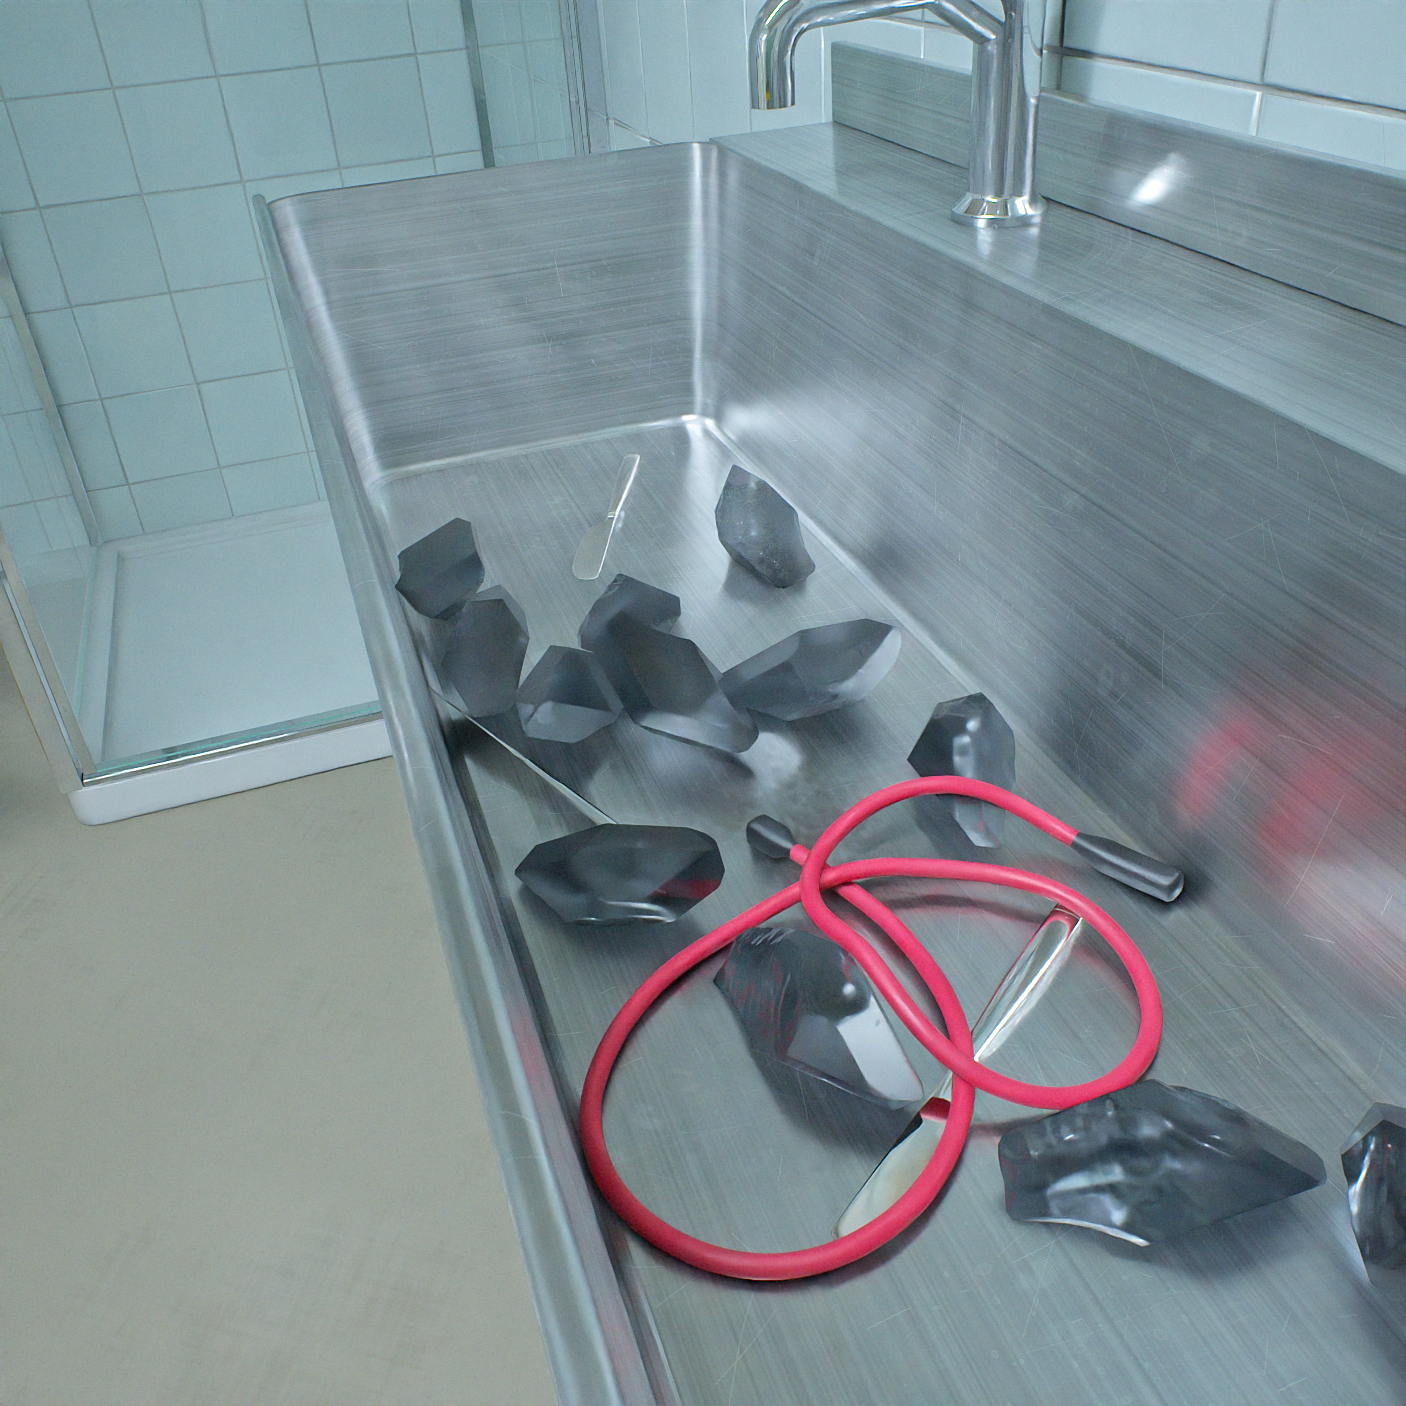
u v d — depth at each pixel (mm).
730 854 555
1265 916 476
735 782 597
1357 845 429
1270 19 536
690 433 953
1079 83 663
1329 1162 411
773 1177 420
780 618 720
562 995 493
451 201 864
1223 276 563
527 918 530
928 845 552
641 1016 482
